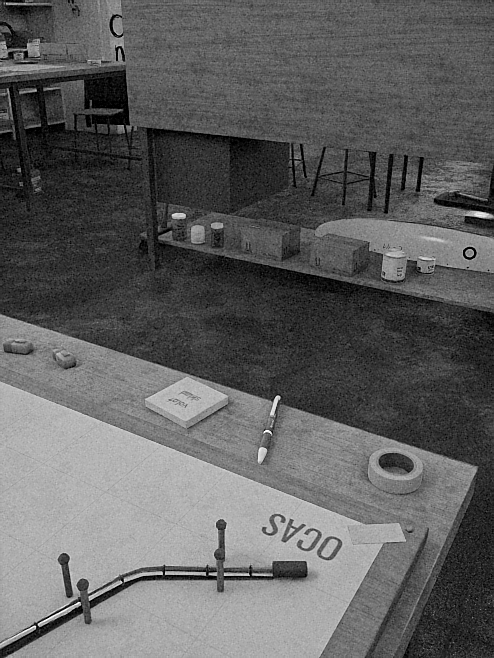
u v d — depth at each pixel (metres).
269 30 2.714
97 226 4.356
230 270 3.620
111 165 6.075
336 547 0.596
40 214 4.611
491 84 2.355
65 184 5.408
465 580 1.649
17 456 0.718
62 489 0.668
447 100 2.453
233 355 2.727
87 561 0.581
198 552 0.591
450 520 0.655
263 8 2.692
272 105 2.833
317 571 0.571
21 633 0.504
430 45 2.413
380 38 2.496
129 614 0.530
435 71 2.437
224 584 0.558
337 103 2.679
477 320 3.039
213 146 3.178
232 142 3.147
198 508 0.643
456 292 2.905
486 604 1.584
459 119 2.456
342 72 2.620
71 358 0.930
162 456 0.718
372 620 0.525
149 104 3.169
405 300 3.248
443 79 2.433
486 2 2.267
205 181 3.280
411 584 0.582
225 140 3.130
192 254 3.857
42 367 0.934
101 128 7.616
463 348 2.786
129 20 3.050
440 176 5.687
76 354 0.970
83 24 7.196
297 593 0.549
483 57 2.336
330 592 0.550
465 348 2.786
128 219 4.503
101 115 5.948
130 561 0.581
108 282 3.458
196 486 0.673
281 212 4.664
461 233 3.163
